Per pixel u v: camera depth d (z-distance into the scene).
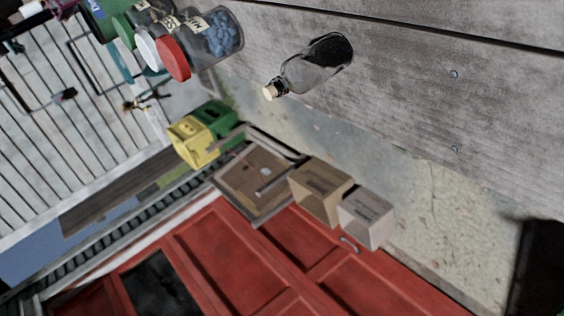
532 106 0.273
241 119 3.409
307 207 2.640
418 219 2.026
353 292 2.413
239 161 3.178
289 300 2.486
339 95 0.473
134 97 3.397
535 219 1.372
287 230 2.957
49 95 2.996
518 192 0.329
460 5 0.274
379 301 2.317
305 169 2.543
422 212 1.958
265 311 2.474
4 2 2.591
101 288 3.034
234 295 2.646
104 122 3.330
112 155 3.497
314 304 2.414
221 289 2.714
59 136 3.162
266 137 3.026
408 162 1.819
